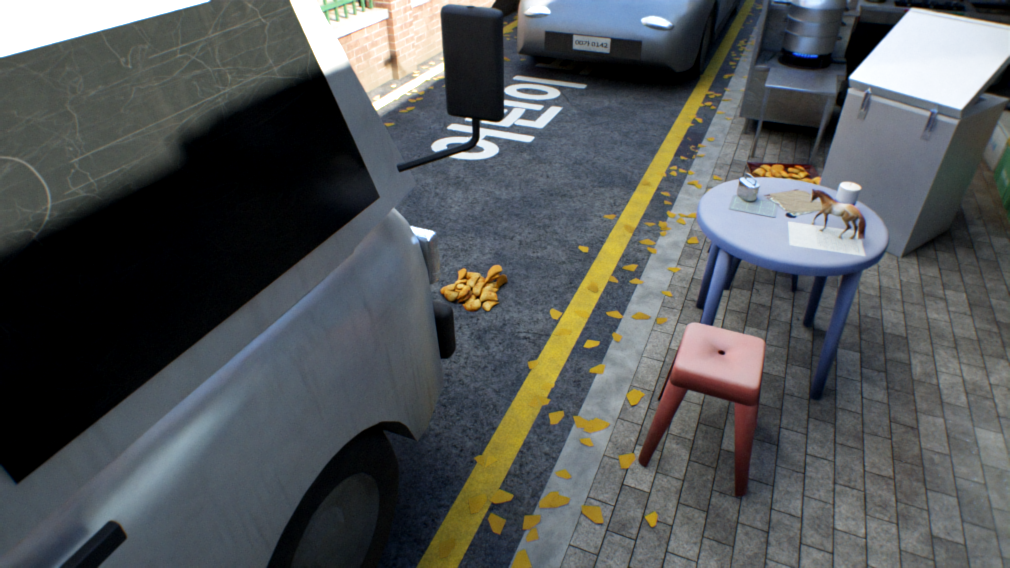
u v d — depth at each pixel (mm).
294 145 1237
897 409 2559
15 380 835
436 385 2088
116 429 987
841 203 2290
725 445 2410
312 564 1668
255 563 1337
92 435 953
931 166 3176
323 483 1556
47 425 882
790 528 2124
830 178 3643
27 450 863
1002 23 4620
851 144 3474
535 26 5603
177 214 1021
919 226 3399
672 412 2176
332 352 1453
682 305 3121
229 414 1202
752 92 4679
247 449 1252
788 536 2100
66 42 829
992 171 4324
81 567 921
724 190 2640
